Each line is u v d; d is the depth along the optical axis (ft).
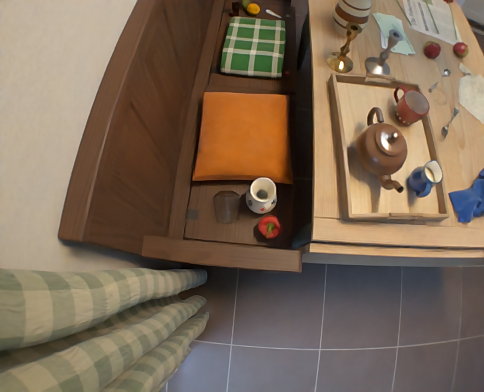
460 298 4.389
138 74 2.014
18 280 0.698
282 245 3.267
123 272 1.578
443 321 4.282
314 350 4.231
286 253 2.492
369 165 2.215
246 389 4.050
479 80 2.806
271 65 3.724
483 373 3.892
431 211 2.340
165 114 2.818
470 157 2.536
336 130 2.555
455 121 2.659
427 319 4.310
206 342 4.284
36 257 1.253
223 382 4.084
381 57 2.636
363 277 4.563
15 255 1.091
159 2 2.127
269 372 4.134
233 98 3.435
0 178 0.978
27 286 0.723
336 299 4.467
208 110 3.425
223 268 4.625
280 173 3.239
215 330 4.336
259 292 4.514
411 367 4.067
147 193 2.553
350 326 4.331
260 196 3.410
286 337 4.301
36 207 1.248
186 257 2.465
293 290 4.520
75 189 1.503
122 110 1.849
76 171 1.534
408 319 4.328
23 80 1.027
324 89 2.728
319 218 2.358
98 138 1.594
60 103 1.349
